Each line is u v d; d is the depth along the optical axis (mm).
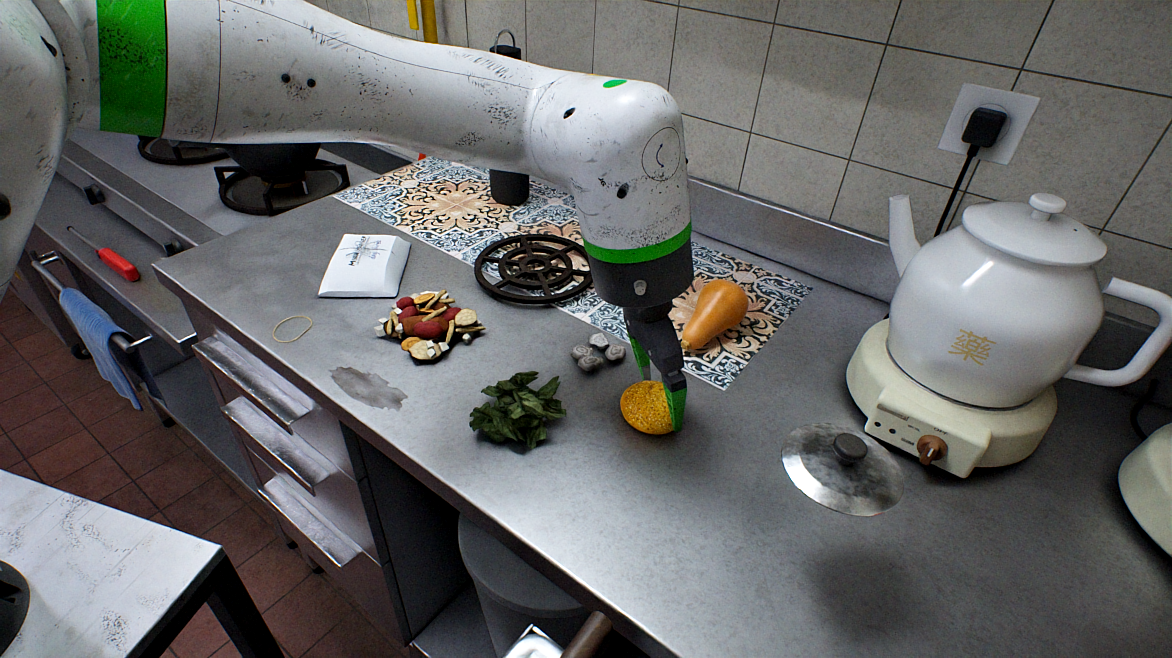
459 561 1234
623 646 1211
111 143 1479
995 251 590
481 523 635
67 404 1901
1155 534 602
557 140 532
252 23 414
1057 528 626
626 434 705
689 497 640
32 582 619
